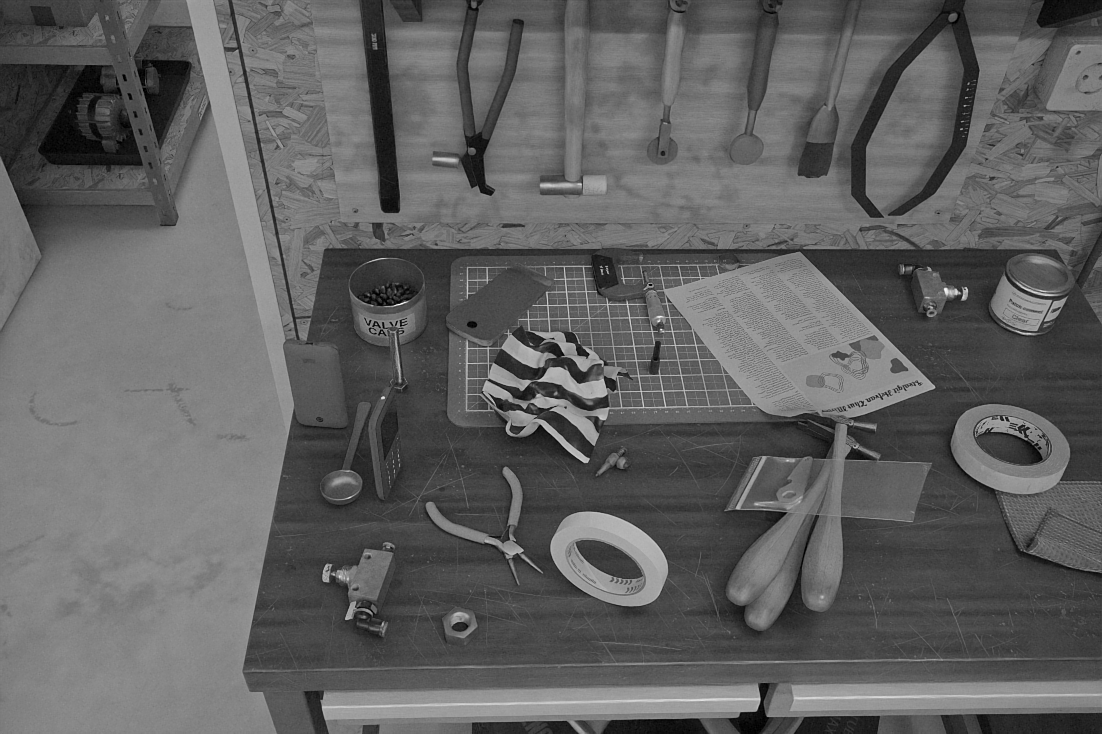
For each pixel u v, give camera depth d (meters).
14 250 2.546
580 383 1.154
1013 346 1.282
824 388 1.215
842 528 1.077
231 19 1.153
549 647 0.969
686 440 1.156
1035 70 1.233
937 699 0.996
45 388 2.372
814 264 1.384
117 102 2.825
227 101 1.224
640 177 1.302
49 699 1.844
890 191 1.331
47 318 2.537
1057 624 1.004
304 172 1.298
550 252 1.385
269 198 1.324
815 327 1.291
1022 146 1.309
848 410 1.192
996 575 1.042
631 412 1.179
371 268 1.267
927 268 1.356
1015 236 1.412
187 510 2.142
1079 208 1.382
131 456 2.239
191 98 3.064
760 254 1.391
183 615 1.969
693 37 1.169
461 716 0.988
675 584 1.022
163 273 2.669
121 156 2.779
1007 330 1.302
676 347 1.258
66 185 2.740
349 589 0.977
